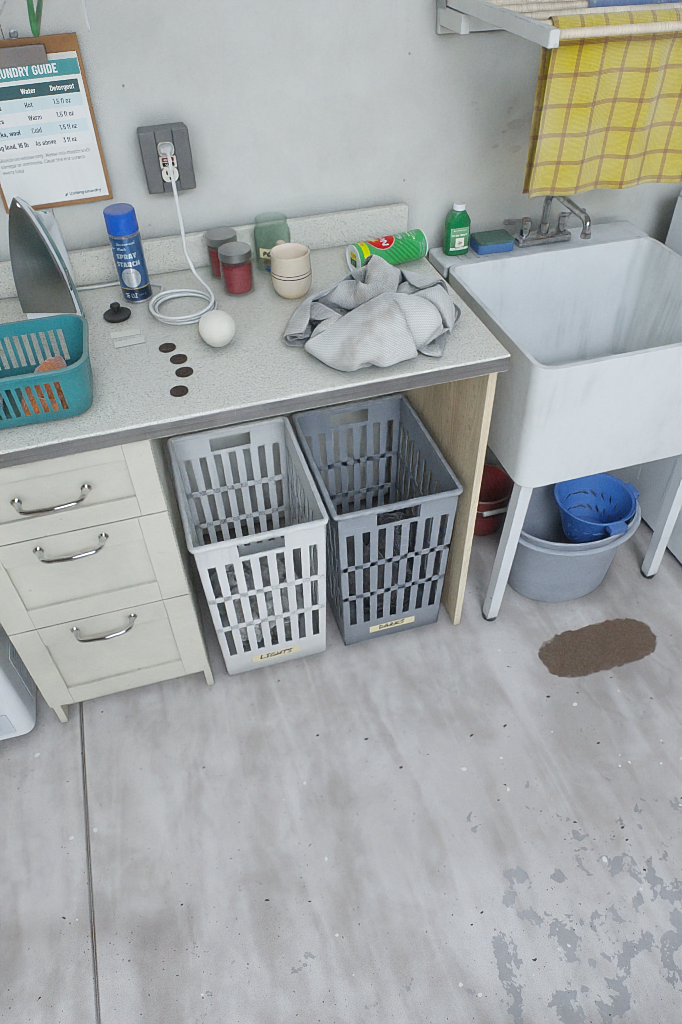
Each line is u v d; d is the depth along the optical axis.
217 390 1.323
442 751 1.765
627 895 1.514
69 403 1.245
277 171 1.623
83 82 1.388
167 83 1.443
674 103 1.374
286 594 1.945
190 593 1.655
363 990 1.402
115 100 1.437
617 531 1.897
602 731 1.791
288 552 1.659
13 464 1.233
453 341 1.425
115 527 1.433
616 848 1.585
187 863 1.587
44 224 1.413
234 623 1.784
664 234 2.038
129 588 1.560
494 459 2.465
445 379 1.380
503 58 1.593
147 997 1.401
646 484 2.233
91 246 1.617
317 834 1.627
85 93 1.401
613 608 2.065
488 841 1.606
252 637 1.846
